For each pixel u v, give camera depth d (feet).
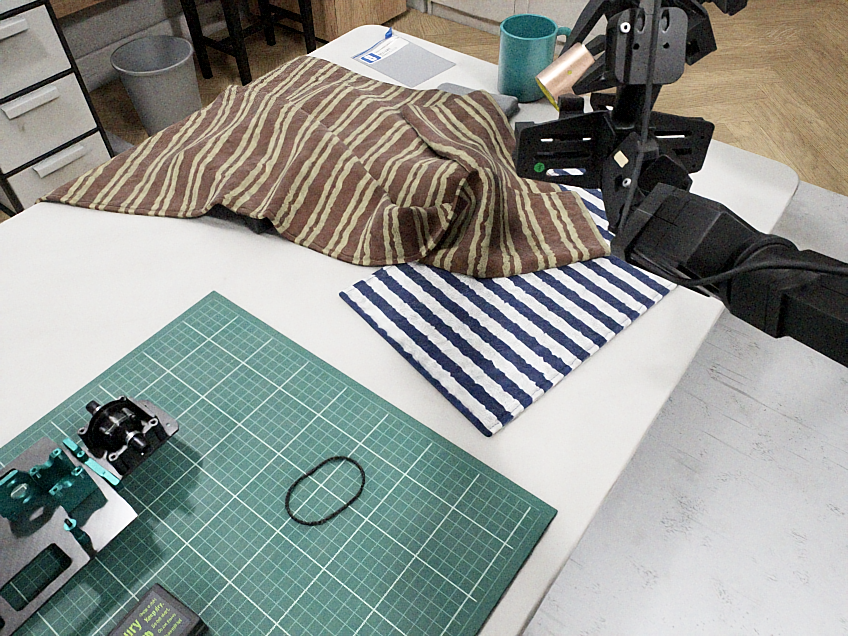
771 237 1.108
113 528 1.606
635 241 1.256
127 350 2.139
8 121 5.636
